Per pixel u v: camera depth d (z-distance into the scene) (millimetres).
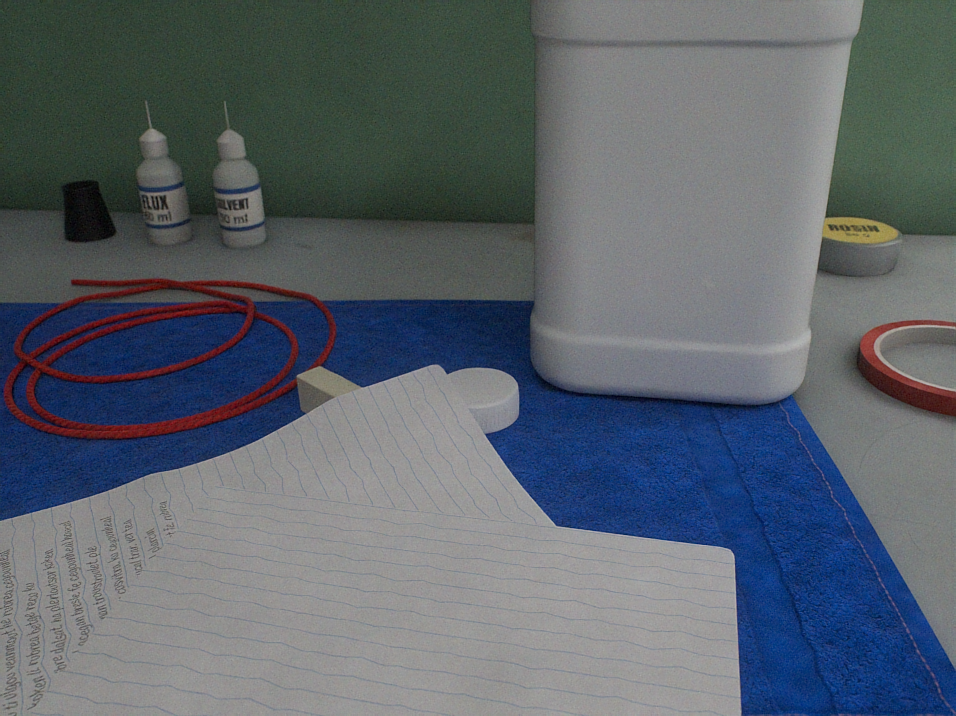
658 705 280
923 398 444
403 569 339
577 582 331
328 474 393
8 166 765
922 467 401
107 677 293
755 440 416
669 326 425
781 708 279
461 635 308
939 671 291
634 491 383
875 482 392
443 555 346
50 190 769
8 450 423
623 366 436
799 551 345
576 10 369
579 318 432
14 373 485
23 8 701
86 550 355
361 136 706
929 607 323
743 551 346
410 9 658
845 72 378
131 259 661
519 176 701
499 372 447
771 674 291
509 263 637
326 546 353
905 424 434
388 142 705
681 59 371
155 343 523
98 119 733
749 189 389
